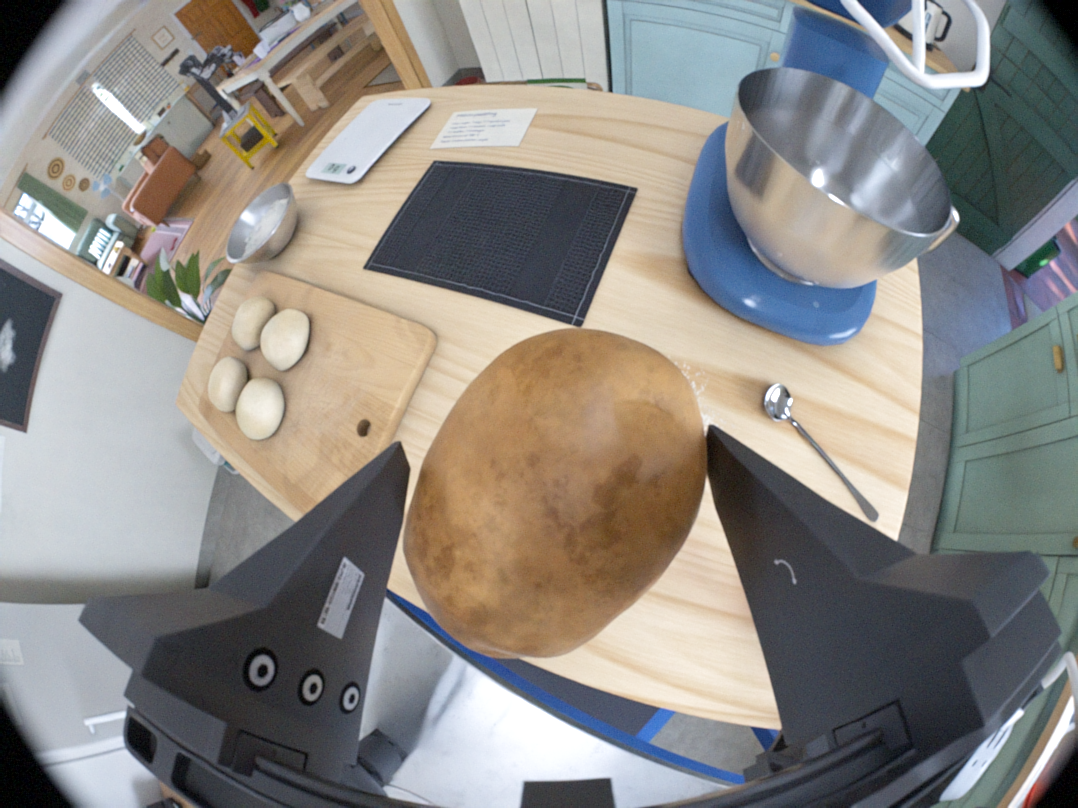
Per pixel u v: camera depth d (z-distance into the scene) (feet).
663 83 4.046
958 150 2.624
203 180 8.068
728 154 0.795
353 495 0.235
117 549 2.597
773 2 2.155
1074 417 1.101
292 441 1.237
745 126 0.651
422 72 5.230
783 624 0.196
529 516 0.247
